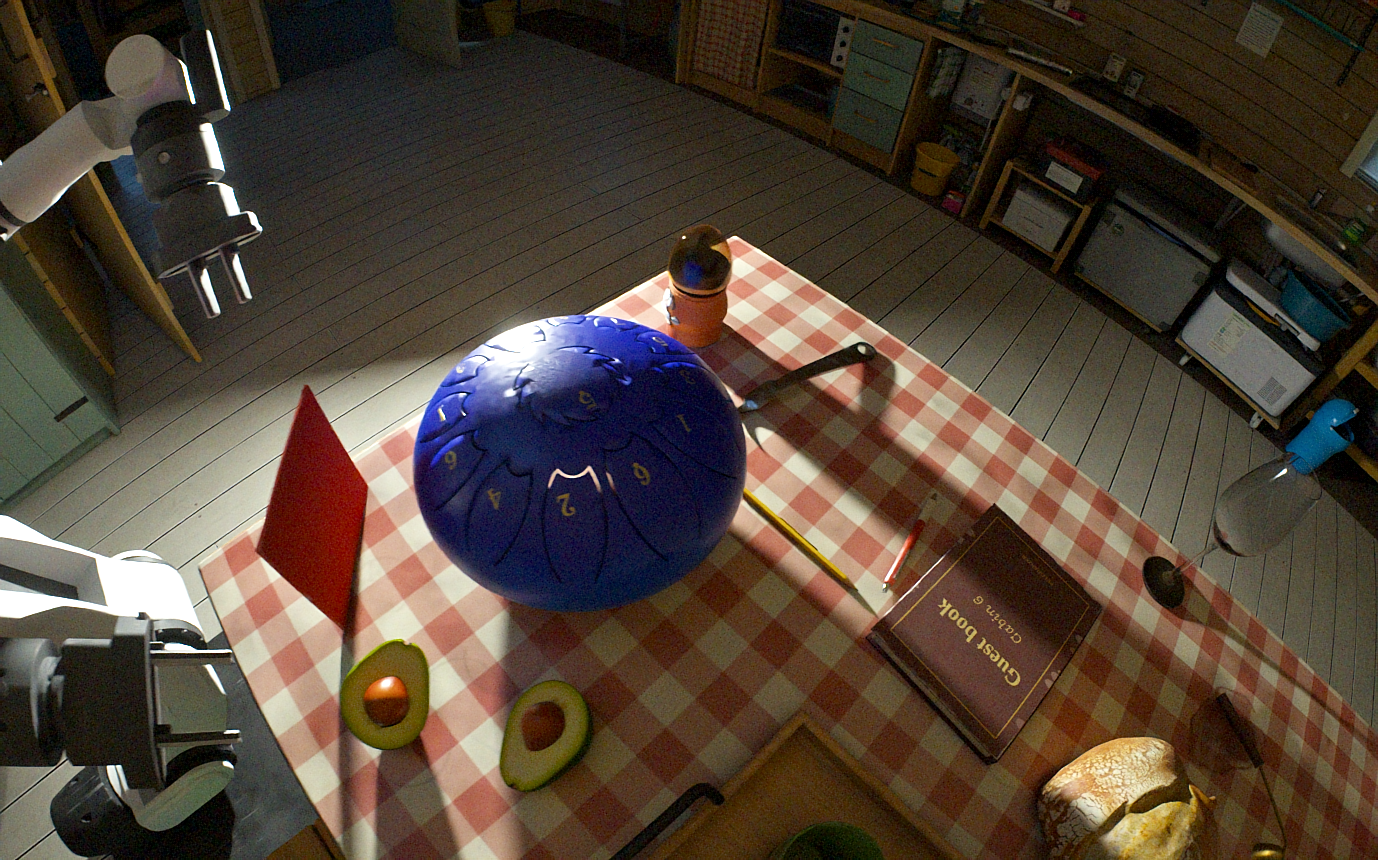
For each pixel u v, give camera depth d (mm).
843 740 457
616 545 420
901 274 2163
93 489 1268
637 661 490
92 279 1673
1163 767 364
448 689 455
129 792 609
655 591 451
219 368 1600
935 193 2607
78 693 242
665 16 3666
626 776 428
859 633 520
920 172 2560
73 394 1198
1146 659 507
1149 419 1812
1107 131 2214
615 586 426
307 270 1926
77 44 3247
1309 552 1483
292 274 1908
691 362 528
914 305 2048
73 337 1303
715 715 465
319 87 3129
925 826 382
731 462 486
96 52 2729
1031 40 2230
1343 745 421
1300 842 359
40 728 214
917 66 2245
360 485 549
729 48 2897
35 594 391
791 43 2672
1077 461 1665
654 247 2120
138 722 261
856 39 2355
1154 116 1779
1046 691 466
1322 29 1263
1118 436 1741
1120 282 2075
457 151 2531
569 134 2686
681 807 362
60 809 537
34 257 1127
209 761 694
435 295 1874
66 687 237
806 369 700
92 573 502
